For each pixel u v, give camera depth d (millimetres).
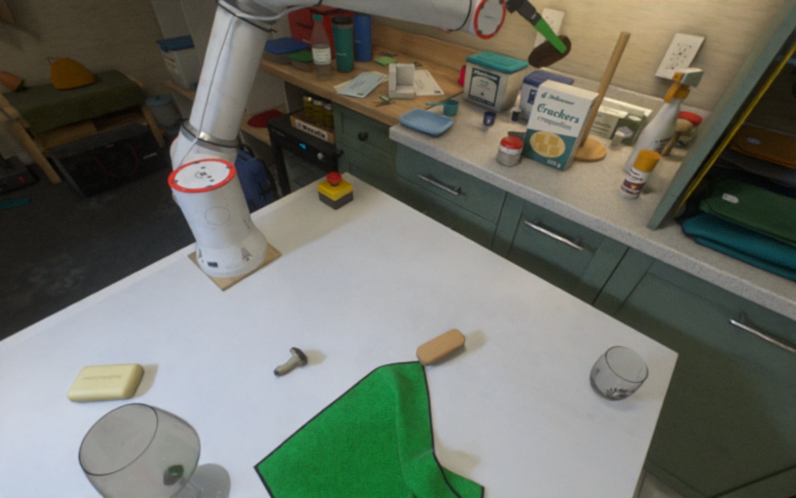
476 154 1008
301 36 1565
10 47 2184
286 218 943
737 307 751
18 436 547
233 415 582
